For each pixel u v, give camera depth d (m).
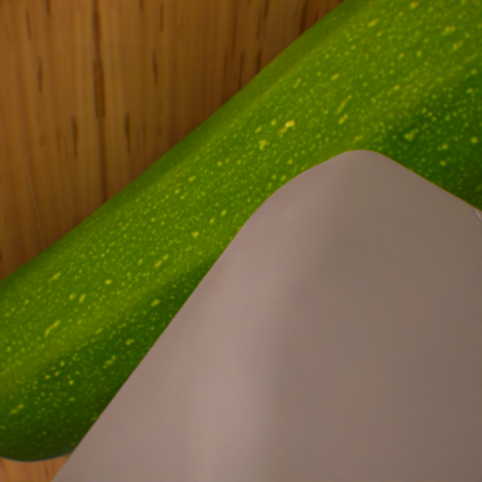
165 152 0.158
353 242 0.060
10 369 0.143
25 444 0.148
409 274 0.061
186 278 0.132
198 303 0.054
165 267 0.133
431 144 0.115
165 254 0.133
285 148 0.124
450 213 0.081
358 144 0.118
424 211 0.077
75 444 0.150
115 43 0.140
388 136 0.116
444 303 0.060
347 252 0.058
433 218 0.077
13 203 0.157
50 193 0.158
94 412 0.145
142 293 0.134
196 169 0.133
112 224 0.141
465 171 0.115
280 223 0.059
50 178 0.155
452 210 0.083
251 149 0.127
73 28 0.136
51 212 0.161
